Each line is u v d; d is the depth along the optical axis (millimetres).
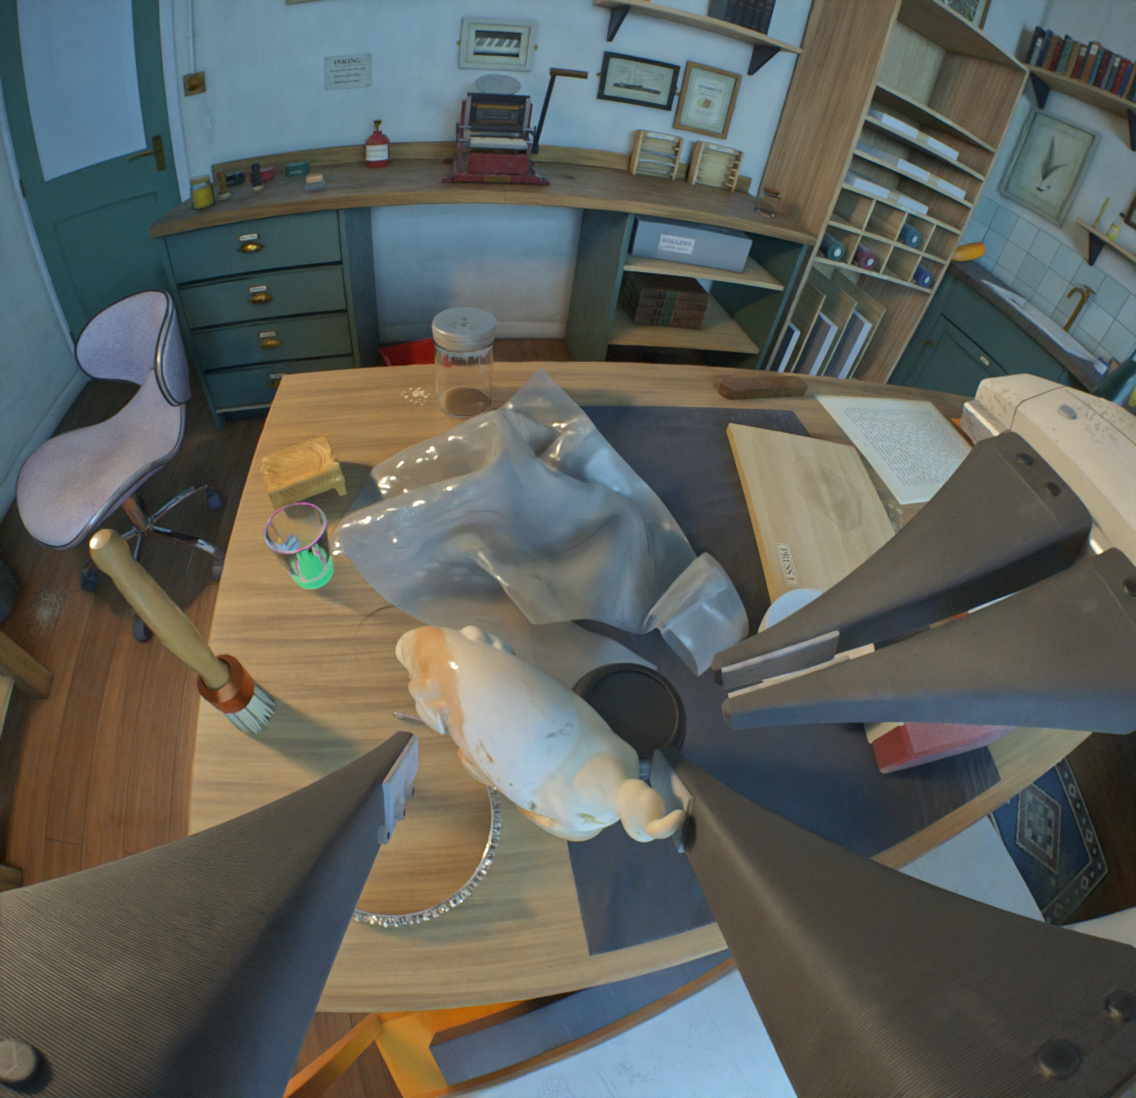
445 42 1247
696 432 583
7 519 1240
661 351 2407
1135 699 57
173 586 1246
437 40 1235
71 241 1301
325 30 1096
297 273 1336
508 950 244
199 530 1386
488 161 1264
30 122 843
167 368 912
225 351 1458
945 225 1574
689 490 518
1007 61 992
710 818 73
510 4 1174
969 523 95
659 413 597
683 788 85
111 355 1020
